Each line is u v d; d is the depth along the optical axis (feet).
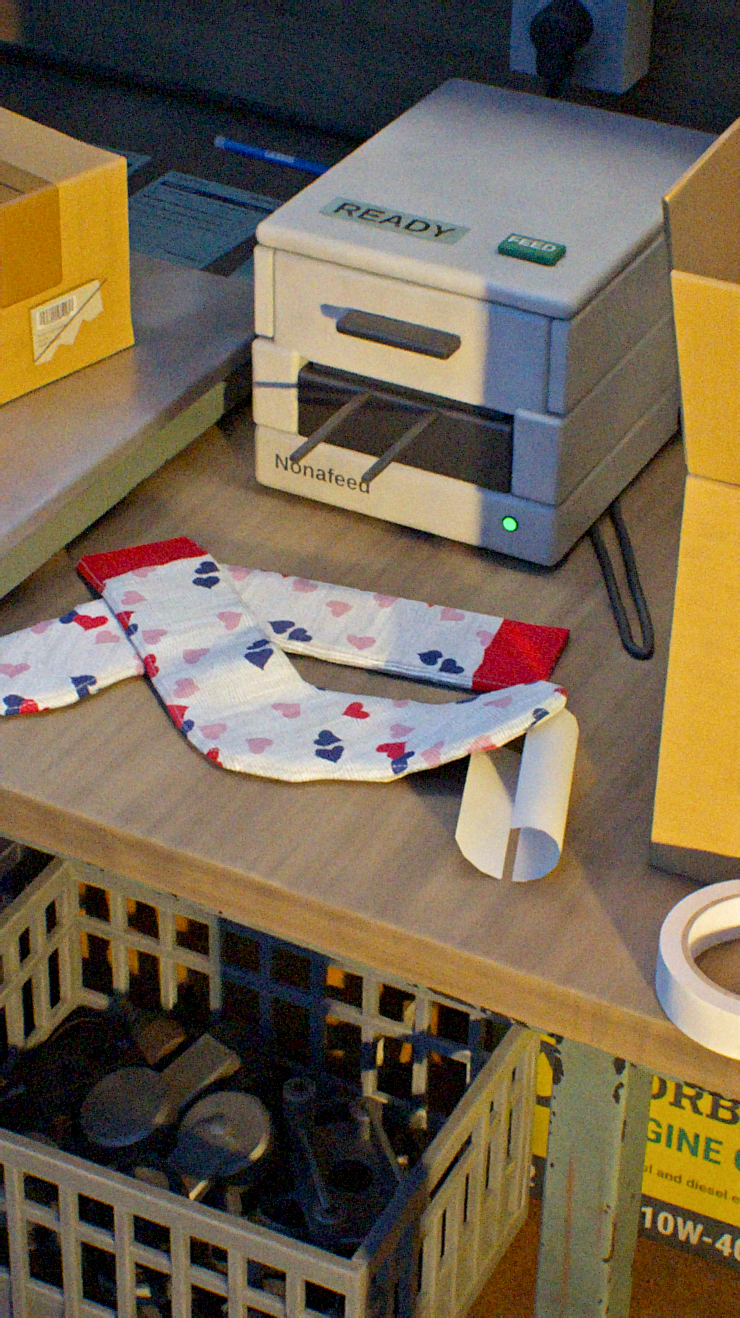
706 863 4.528
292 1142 6.880
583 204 5.308
